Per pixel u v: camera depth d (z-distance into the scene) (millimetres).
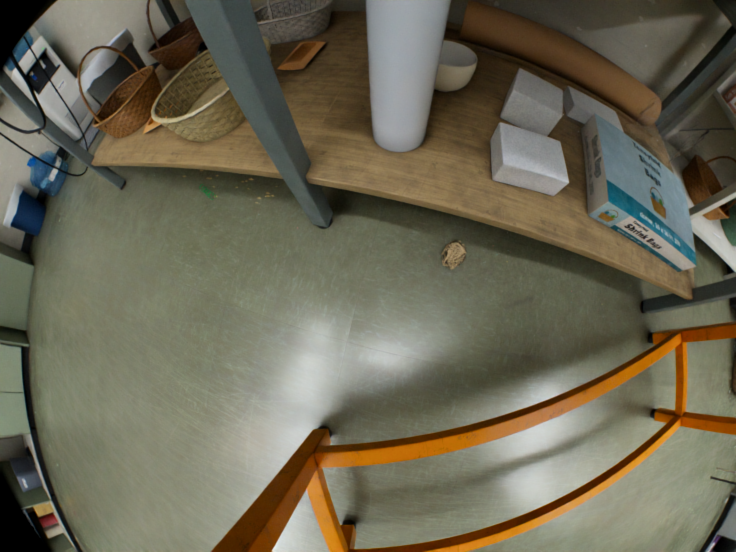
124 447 364
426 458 459
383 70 237
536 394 499
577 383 507
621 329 542
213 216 554
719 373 514
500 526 321
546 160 342
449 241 568
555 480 445
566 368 515
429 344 516
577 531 391
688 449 436
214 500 380
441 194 371
